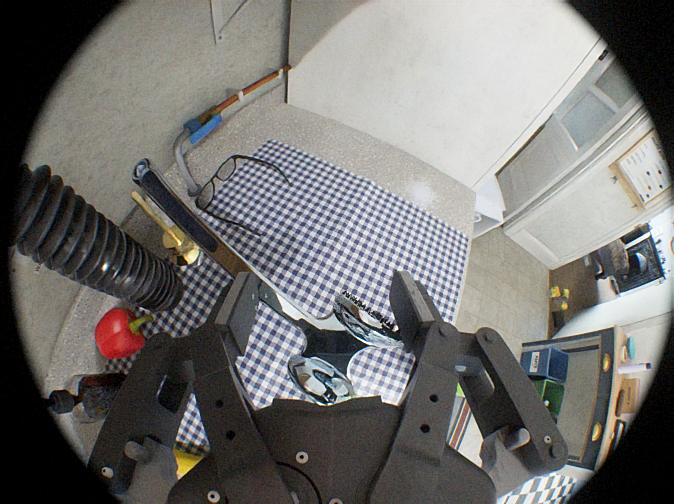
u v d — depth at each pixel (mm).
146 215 307
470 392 68
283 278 346
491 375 58
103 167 194
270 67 402
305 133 493
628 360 541
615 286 1904
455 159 483
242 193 395
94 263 125
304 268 358
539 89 247
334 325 110
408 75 363
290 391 280
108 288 157
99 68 109
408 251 408
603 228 1056
